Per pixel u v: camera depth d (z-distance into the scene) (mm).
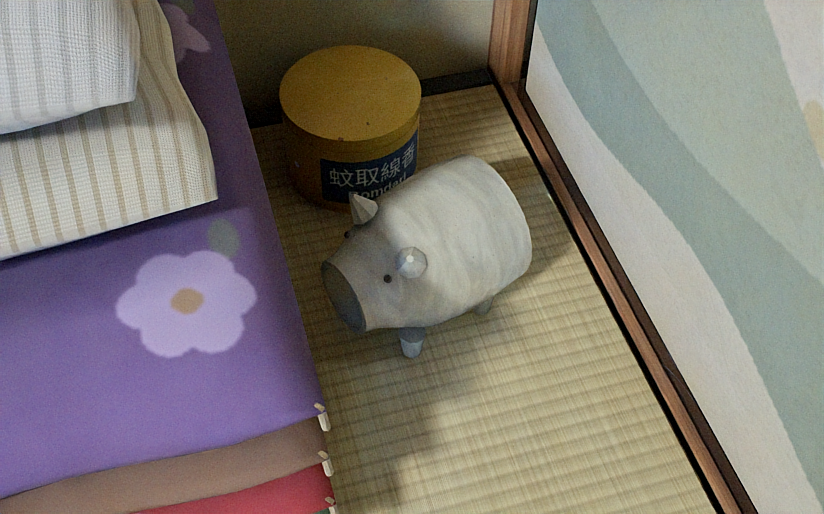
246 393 581
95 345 586
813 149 659
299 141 1022
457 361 956
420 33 1171
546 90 1104
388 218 875
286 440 636
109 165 573
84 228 573
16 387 566
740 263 777
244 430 581
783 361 747
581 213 1074
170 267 624
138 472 615
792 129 676
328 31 1130
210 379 579
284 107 1019
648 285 949
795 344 727
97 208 573
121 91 496
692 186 826
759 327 770
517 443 901
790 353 736
